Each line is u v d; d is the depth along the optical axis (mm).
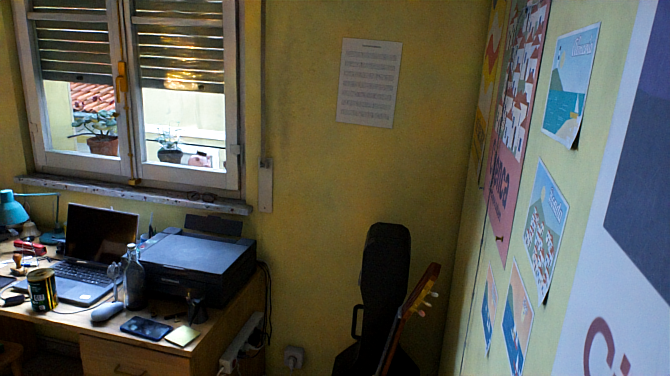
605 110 326
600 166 322
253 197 1844
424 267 1753
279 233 1863
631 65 284
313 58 1626
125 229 1729
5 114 2025
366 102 1624
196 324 1465
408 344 1867
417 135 1616
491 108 1076
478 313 868
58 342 2351
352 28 1565
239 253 1654
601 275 292
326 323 1933
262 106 1693
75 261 1786
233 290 1613
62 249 1885
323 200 1774
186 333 1407
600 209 308
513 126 711
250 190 1838
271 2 1605
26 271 1709
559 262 392
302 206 1803
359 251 1800
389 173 1680
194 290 1611
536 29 619
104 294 1589
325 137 1699
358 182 1719
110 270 1494
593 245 313
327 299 1898
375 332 1508
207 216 1830
